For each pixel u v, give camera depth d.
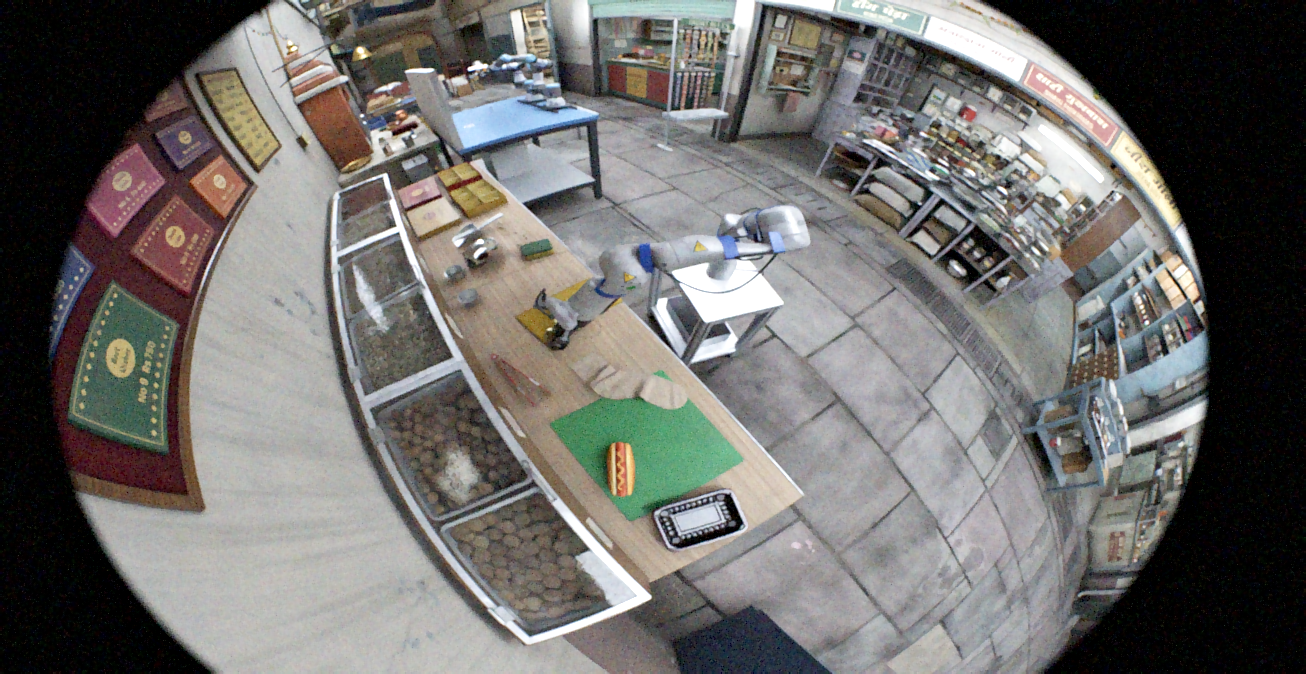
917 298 1.971
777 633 0.808
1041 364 1.722
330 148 1.182
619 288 0.581
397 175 1.518
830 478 1.444
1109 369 0.965
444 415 0.682
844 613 1.062
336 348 0.730
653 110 3.410
